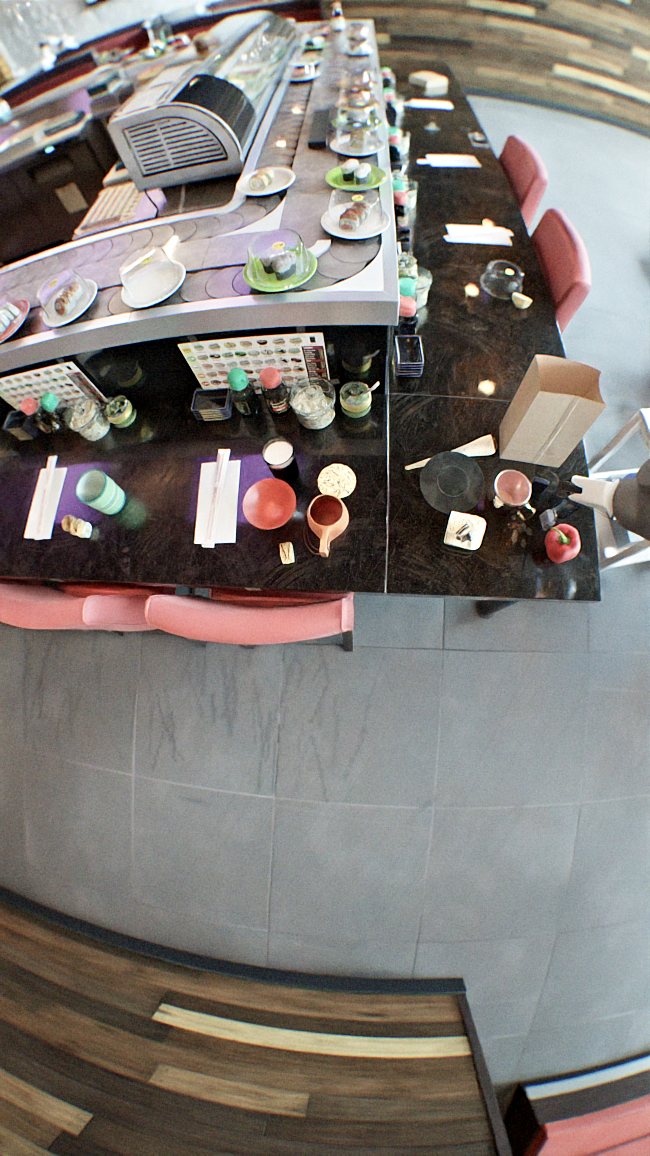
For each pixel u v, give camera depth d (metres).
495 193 1.196
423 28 1.826
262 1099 0.712
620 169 2.137
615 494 0.641
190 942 1.476
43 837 1.623
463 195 1.202
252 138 0.931
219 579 1.002
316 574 0.981
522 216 1.269
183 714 1.675
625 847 1.372
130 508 1.065
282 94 1.015
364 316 0.779
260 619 0.867
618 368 1.774
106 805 1.630
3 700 1.769
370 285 0.743
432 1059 0.887
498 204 1.180
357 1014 1.157
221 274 0.794
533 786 1.481
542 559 0.934
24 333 0.841
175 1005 1.115
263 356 0.934
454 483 0.964
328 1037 1.024
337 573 0.977
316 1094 0.750
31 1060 0.639
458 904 1.416
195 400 1.045
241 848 1.548
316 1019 1.126
